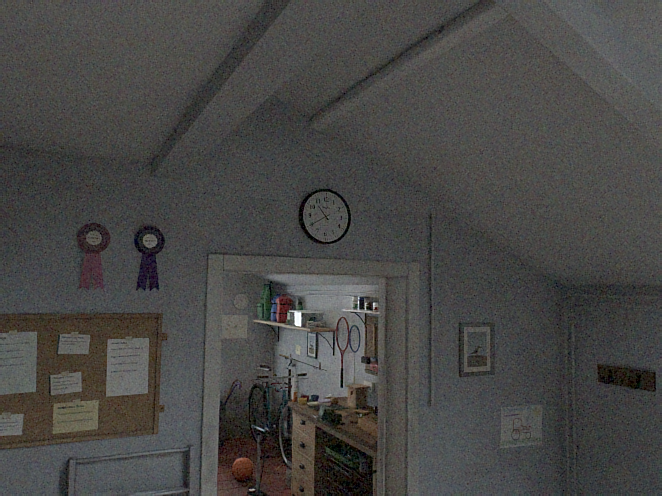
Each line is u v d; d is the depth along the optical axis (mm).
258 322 7187
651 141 1532
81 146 1912
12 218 1923
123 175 2096
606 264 2609
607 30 1332
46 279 1958
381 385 2764
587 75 1400
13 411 1876
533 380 2966
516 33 1503
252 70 1084
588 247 2520
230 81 1144
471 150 2157
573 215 2302
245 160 2317
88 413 1978
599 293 2862
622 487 2695
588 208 2200
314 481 4532
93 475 1985
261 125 2359
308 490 4618
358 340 5152
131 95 1396
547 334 3033
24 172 1948
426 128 2142
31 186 1956
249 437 6998
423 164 2428
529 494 2902
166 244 2151
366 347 4972
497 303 2889
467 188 2469
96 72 1250
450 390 2716
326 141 2495
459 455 2714
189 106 1475
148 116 1564
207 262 2206
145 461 2066
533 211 2415
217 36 1062
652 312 2601
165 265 2144
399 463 2608
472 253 2834
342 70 2009
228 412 6934
